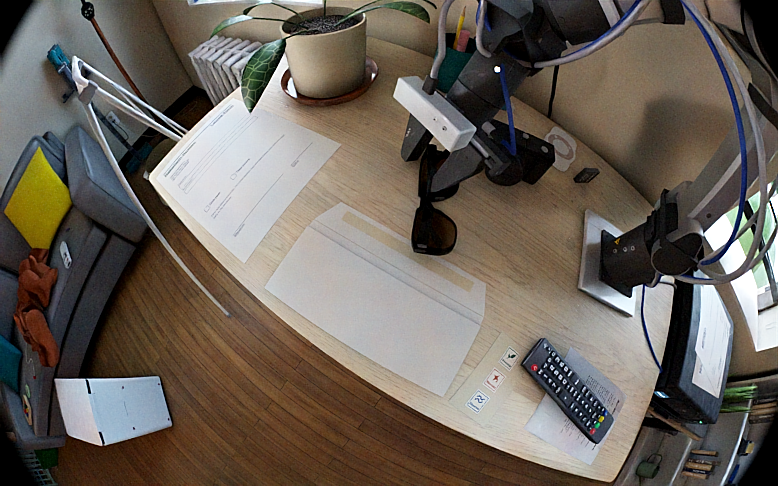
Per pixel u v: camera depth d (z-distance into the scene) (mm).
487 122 248
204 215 320
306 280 294
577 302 300
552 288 307
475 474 761
